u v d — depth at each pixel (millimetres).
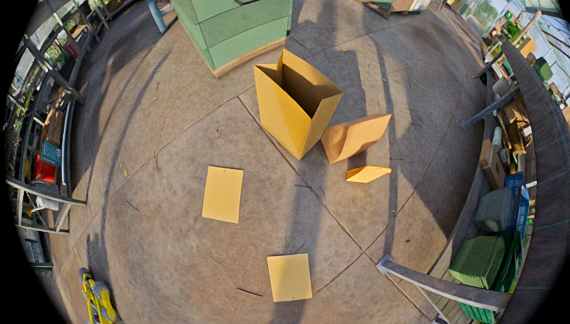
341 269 569
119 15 1329
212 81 833
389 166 751
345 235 625
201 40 564
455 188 739
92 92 738
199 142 707
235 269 532
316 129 607
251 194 654
